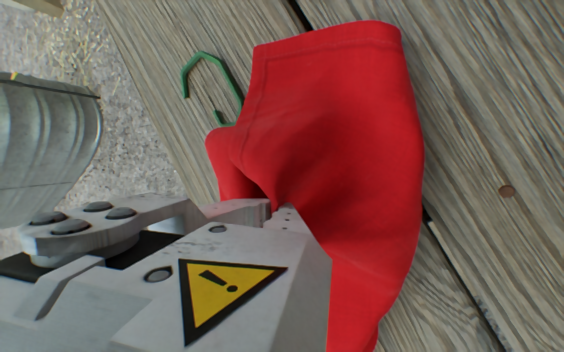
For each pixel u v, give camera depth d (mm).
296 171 117
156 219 64
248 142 130
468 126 114
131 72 213
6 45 2274
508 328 117
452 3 112
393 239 115
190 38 181
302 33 144
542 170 105
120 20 212
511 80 106
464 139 116
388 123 121
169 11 187
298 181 124
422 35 118
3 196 1694
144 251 56
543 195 106
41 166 1633
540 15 100
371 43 118
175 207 70
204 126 184
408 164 115
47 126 1478
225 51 169
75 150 1699
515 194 110
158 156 1533
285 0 148
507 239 113
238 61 165
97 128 1724
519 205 110
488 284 118
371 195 125
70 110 1579
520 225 110
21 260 51
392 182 119
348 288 144
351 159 137
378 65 117
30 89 1435
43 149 1538
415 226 116
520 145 107
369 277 135
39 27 1982
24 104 1386
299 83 145
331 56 135
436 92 118
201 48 177
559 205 104
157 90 202
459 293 124
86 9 1678
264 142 125
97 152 1821
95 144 1770
